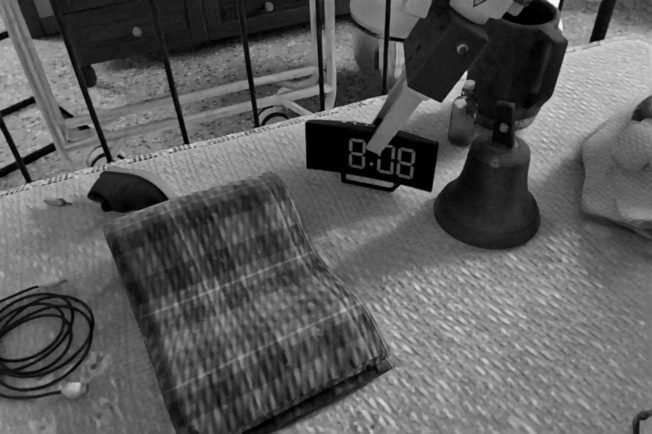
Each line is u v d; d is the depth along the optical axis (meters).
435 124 0.921
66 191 0.832
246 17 2.176
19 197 0.813
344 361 0.560
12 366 0.602
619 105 0.962
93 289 0.682
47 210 0.789
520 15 0.865
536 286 0.676
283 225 0.682
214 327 0.585
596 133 0.848
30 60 1.228
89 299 0.671
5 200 0.809
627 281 0.677
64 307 0.655
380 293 0.673
